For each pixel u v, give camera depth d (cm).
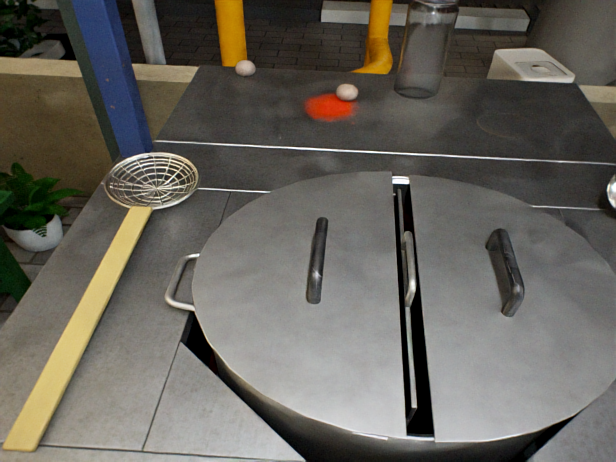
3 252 127.4
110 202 62.1
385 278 47.1
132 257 55.1
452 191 58.1
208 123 77.1
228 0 162.3
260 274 47.1
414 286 43.5
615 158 72.9
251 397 43.3
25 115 164.5
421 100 84.8
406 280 47.8
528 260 49.9
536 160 72.1
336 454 42.6
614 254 57.6
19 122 166.8
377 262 48.7
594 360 41.3
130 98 62.1
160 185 65.0
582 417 42.5
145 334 47.5
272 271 47.4
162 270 53.8
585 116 82.2
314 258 44.1
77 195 191.7
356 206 55.1
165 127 75.8
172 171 67.4
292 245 50.2
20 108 162.5
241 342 41.3
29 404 41.0
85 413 41.4
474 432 36.3
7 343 46.3
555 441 40.8
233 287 45.8
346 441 39.8
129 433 40.3
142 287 51.9
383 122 78.8
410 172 68.8
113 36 56.1
